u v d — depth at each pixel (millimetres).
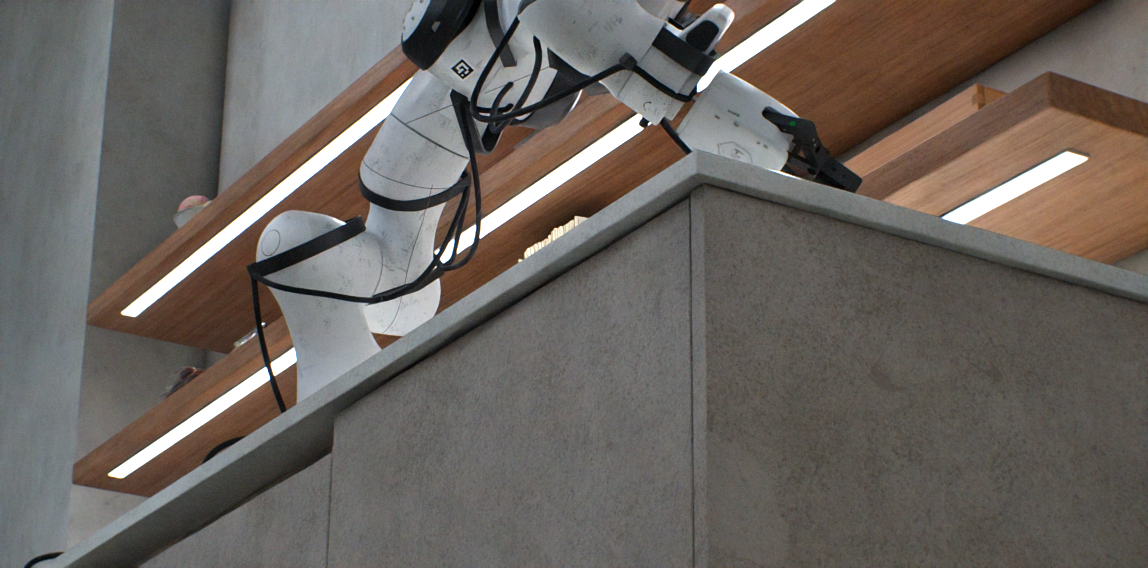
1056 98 2339
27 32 5641
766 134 2333
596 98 3097
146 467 4404
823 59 2930
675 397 1792
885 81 2982
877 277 1883
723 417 1760
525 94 2529
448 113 2885
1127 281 2014
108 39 5113
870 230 1894
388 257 2943
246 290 4452
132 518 2651
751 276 1816
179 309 4541
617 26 2348
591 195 3298
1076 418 1948
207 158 5134
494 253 3485
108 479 4472
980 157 2437
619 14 2351
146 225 5007
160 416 4180
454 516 2048
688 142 2402
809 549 1763
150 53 5141
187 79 5169
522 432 1978
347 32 4654
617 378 1868
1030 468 1904
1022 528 1880
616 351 1878
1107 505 1936
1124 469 1959
